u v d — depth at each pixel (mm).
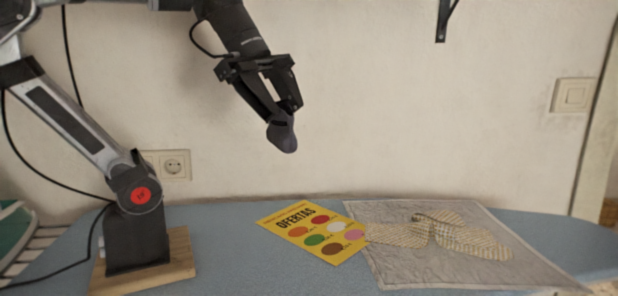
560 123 911
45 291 578
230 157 885
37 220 776
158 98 836
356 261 628
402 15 819
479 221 763
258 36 545
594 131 908
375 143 897
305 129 877
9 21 446
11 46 467
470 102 883
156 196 566
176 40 805
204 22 798
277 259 633
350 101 865
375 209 808
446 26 826
